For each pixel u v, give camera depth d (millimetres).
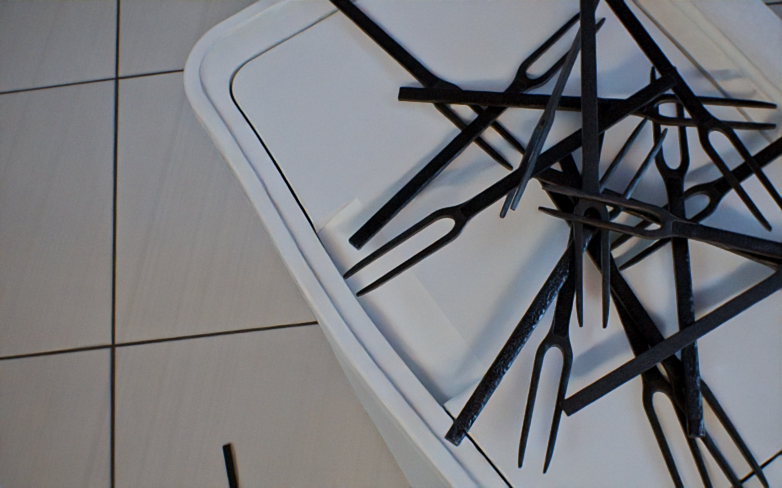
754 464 511
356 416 1120
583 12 574
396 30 630
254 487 1094
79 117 1292
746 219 568
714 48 614
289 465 1102
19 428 1133
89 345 1169
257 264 1198
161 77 1310
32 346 1171
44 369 1159
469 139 589
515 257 566
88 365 1159
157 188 1245
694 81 605
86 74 1317
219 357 1155
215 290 1188
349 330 551
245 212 1226
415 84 614
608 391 515
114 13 1354
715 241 539
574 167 583
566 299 534
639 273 559
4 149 1279
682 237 541
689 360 525
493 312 554
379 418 793
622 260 562
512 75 613
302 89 617
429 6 636
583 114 557
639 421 526
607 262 536
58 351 1170
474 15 632
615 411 529
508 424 529
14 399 1147
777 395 528
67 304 1190
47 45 1339
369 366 542
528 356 543
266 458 1106
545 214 576
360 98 612
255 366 1148
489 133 598
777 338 540
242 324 1169
